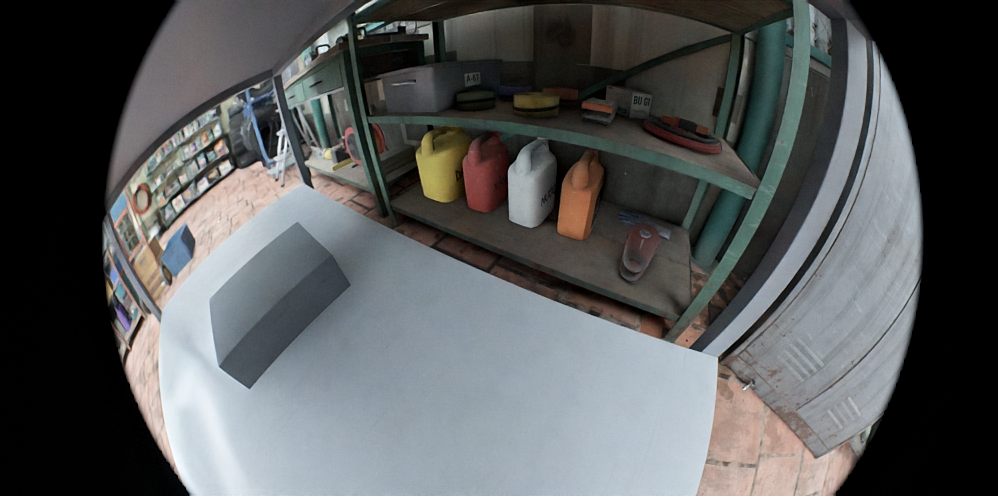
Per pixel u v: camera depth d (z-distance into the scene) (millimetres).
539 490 229
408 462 253
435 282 539
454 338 433
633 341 414
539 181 767
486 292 519
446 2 580
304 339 394
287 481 153
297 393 299
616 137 456
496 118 565
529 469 256
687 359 367
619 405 324
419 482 230
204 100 334
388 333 433
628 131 503
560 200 789
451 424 310
